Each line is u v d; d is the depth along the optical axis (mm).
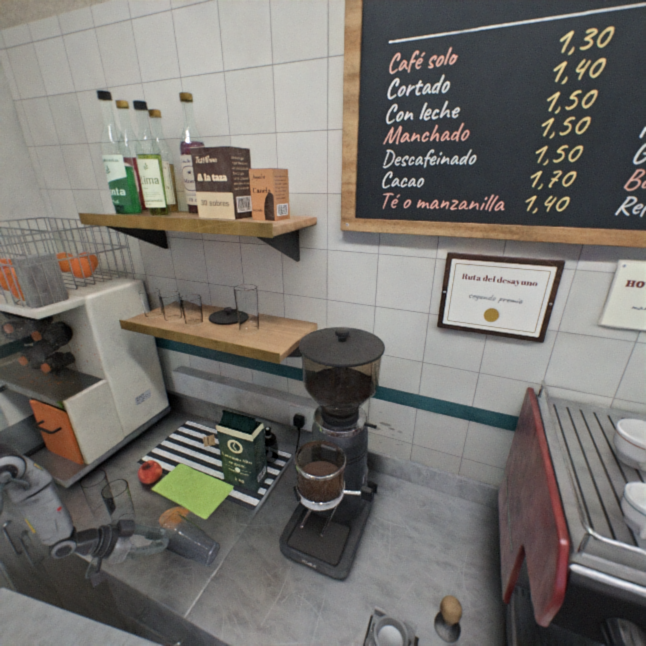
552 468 638
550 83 660
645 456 601
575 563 480
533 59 658
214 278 1192
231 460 1098
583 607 478
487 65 687
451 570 899
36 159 1329
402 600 835
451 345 946
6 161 1277
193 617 803
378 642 696
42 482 657
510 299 830
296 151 922
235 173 862
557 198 720
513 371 905
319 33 802
